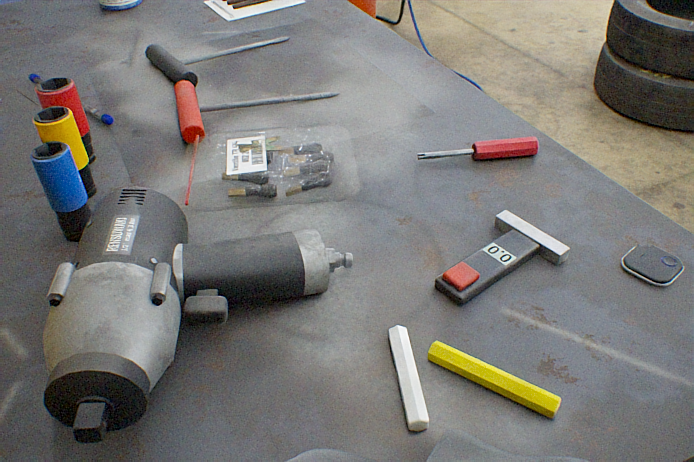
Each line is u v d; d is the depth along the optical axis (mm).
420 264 451
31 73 725
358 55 733
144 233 386
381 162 556
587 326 401
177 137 601
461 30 2994
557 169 538
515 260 438
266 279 398
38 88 519
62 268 354
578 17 3070
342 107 637
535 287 429
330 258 425
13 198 532
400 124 606
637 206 495
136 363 325
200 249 404
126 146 592
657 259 439
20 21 856
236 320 415
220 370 383
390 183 531
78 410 310
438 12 3183
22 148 595
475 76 2611
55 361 321
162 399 368
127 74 714
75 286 344
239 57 740
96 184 544
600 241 464
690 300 415
